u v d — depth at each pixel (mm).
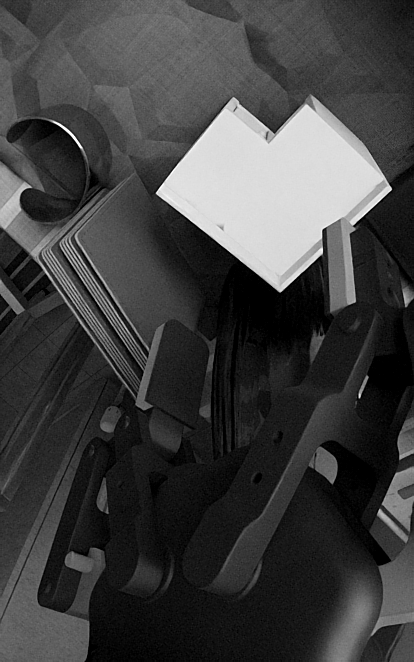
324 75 240
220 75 247
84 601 128
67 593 130
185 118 264
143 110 264
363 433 99
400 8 213
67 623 1018
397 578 72
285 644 72
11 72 257
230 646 79
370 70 234
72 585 132
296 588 77
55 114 241
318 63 236
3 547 1155
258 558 85
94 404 1492
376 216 264
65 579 132
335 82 241
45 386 738
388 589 72
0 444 655
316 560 78
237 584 83
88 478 152
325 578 75
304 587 76
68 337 874
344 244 125
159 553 105
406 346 96
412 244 270
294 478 89
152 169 283
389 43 224
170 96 257
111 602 110
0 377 1684
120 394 1431
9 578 978
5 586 961
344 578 73
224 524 87
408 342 89
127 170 285
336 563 75
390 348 98
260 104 254
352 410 97
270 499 86
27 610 964
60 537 143
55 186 296
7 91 264
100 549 150
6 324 1533
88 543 142
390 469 106
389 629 75
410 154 256
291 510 89
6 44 247
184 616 91
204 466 117
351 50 230
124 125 270
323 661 66
